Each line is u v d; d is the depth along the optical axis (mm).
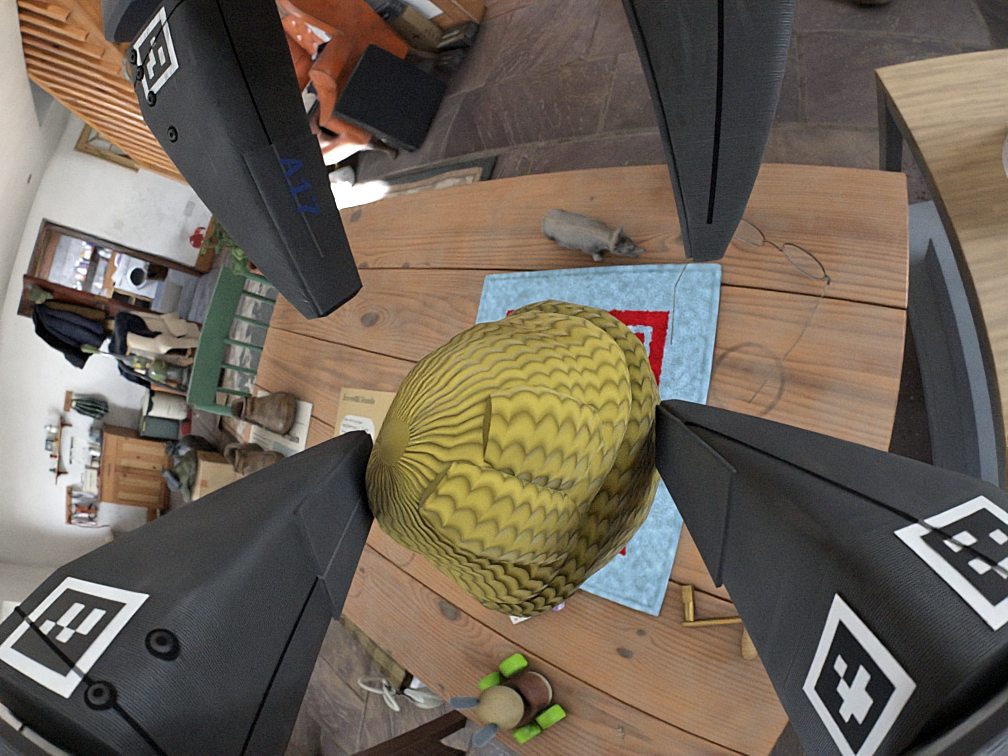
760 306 408
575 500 94
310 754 1917
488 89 1970
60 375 3291
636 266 495
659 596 410
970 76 355
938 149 403
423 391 85
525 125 1761
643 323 479
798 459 62
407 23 2099
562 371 88
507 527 83
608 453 94
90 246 6199
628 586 431
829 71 1019
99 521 3717
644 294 484
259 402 893
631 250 476
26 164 2035
